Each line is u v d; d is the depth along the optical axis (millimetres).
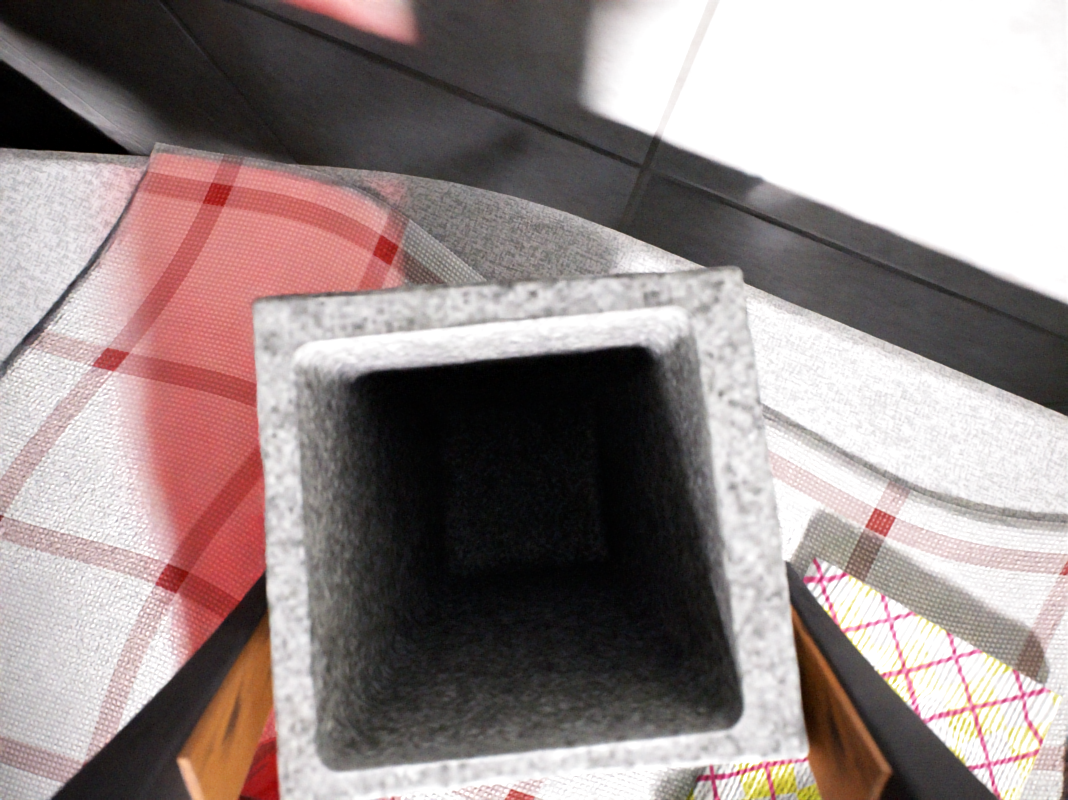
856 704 70
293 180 198
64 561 187
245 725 75
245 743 75
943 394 193
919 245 234
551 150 282
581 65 213
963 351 306
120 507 189
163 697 68
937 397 193
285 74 321
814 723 77
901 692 176
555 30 201
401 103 298
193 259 196
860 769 66
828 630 81
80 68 462
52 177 200
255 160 199
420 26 230
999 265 225
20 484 189
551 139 272
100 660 185
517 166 313
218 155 199
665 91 208
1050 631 185
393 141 348
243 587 187
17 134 929
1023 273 223
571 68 217
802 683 80
